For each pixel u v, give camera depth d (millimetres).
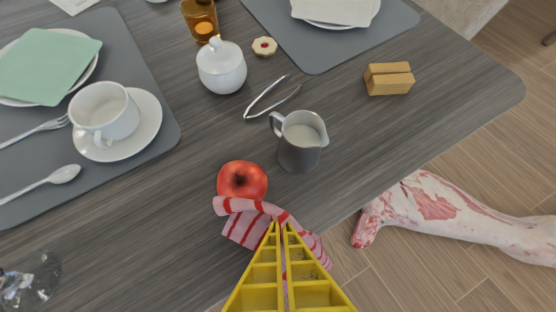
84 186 376
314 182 374
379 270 996
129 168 387
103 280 325
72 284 324
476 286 967
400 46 488
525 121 1268
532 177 1145
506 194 1114
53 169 389
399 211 943
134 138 398
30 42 478
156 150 399
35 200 369
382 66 425
